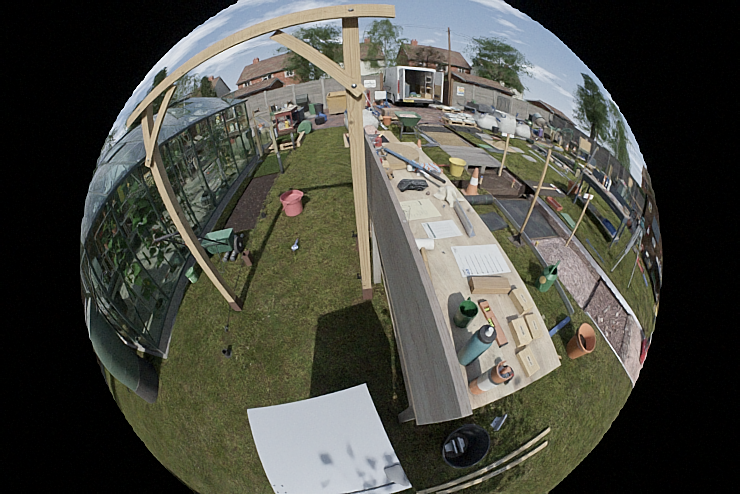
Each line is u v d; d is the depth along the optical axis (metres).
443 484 0.831
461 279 1.008
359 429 0.597
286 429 0.582
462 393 0.301
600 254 2.205
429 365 0.455
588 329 1.265
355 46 0.621
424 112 8.382
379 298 1.972
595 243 2.389
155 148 0.693
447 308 0.907
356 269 2.210
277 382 1.441
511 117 6.304
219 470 0.755
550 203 3.103
